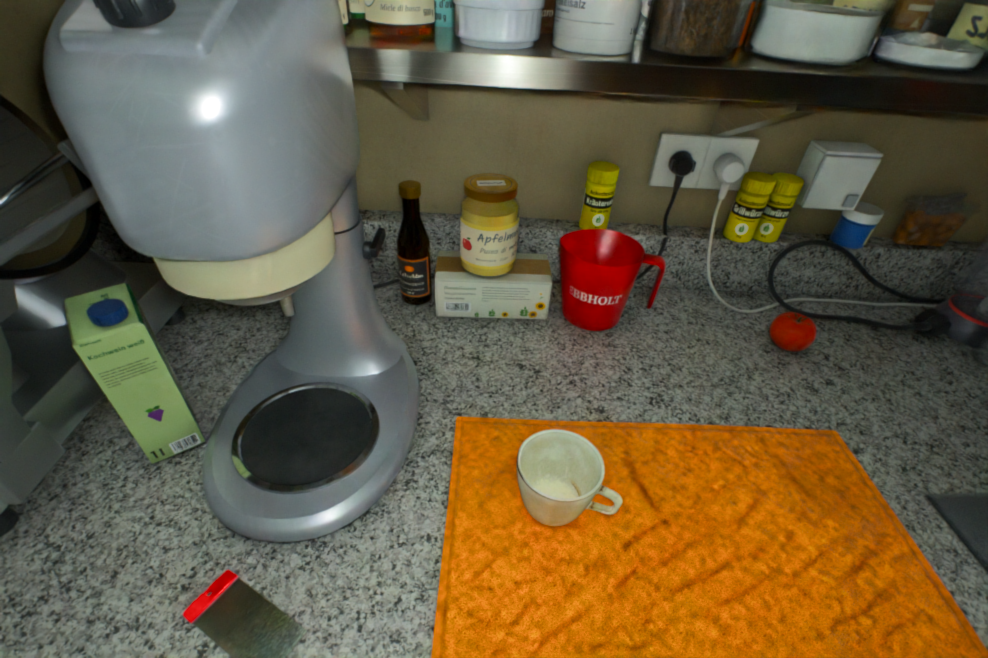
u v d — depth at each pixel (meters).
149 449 0.556
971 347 0.818
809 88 0.493
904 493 0.589
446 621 0.453
